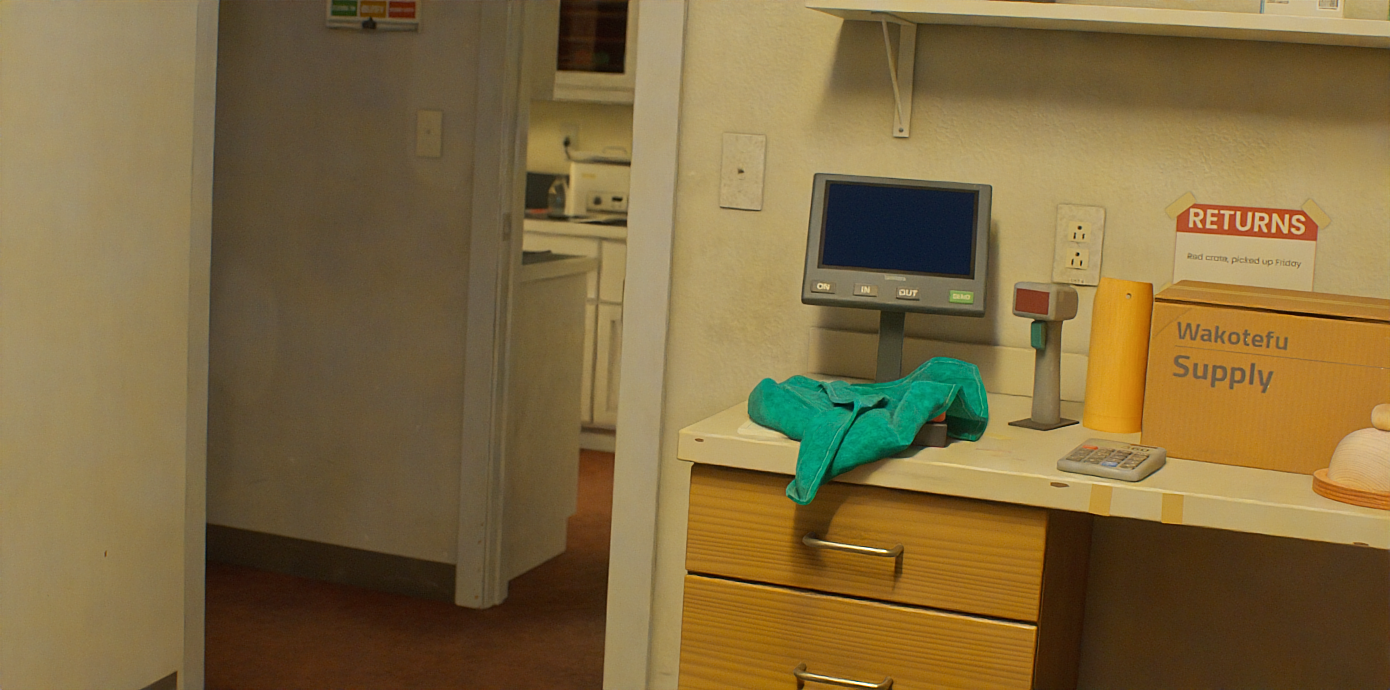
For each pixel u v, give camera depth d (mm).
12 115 2498
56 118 2603
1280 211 2400
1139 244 2473
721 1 2646
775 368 2677
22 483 2602
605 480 6017
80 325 2715
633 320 2731
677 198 2703
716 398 2715
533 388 4695
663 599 2781
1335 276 2385
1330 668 2440
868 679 2066
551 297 4750
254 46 4456
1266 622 2464
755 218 2664
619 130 6973
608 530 5298
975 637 2017
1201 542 2485
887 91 2574
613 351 6404
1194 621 2499
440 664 3922
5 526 2569
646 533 2760
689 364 2724
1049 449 2115
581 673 3926
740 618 2114
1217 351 2069
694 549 2125
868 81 2582
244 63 4471
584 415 6461
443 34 4268
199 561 3212
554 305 4775
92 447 2776
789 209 2644
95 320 2754
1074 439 2197
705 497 2113
